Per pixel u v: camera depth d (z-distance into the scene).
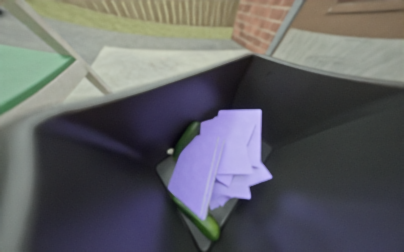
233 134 0.302
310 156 0.247
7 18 1.038
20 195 0.078
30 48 0.820
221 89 0.338
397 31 0.626
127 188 0.161
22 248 0.067
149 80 0.764
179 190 0.287
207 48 1.366
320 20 0.817
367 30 0.680
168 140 0.324
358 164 0.167
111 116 0.158
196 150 0.319
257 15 1.246
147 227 0.146
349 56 0.726
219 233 0.256
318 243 0.129
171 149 0.363
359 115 0.250
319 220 0.143
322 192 0.165
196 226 0.266
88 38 1.101
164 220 0.199
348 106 0.258
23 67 0.307
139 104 0.175
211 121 0.379
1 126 0.107
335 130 0.264
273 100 0.360
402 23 0.619
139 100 0.170
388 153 0.159
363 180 0.148
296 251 0.137
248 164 0.239
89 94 0.606
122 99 0.152
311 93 0.285
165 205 0.248
